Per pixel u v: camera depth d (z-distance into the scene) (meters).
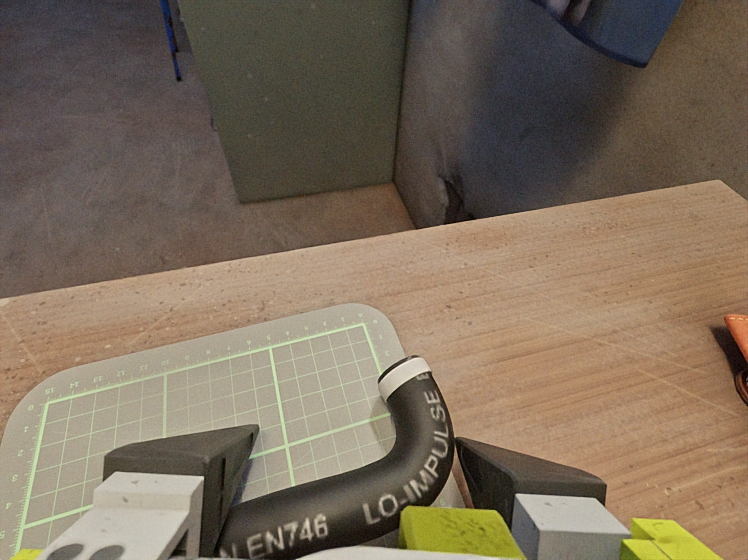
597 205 0.280
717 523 0.157
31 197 1.388
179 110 1.801
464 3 0.803
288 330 0.200
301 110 1.205
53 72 1.975
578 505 0.100
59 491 0.151
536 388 0.190
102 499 0.090
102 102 1.813
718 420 0.184
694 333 0.214
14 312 0.203
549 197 0.658
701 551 0.086
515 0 0.648
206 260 1.242
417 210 1.318
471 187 0.918
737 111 0.374
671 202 0.286
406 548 0.074
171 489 0.092
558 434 0.176
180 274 0.224
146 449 0.103
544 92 0.622
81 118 1.721
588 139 0.554
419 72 1.086
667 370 0.199
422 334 0.206
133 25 2.397
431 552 0.070
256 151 1.272
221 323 0.205
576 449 0.173
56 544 0.077
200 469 0.099
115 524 0.084
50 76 1.947
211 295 0.216
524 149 0.698
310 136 1.282
